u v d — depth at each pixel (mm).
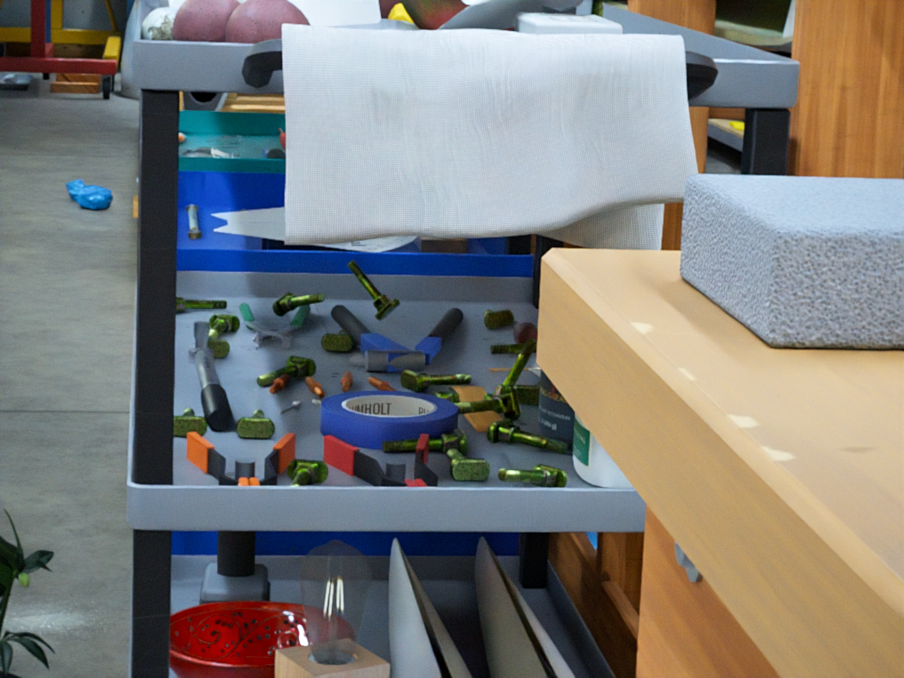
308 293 2517
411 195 1506
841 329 537
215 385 1979
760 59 1720
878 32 1762
